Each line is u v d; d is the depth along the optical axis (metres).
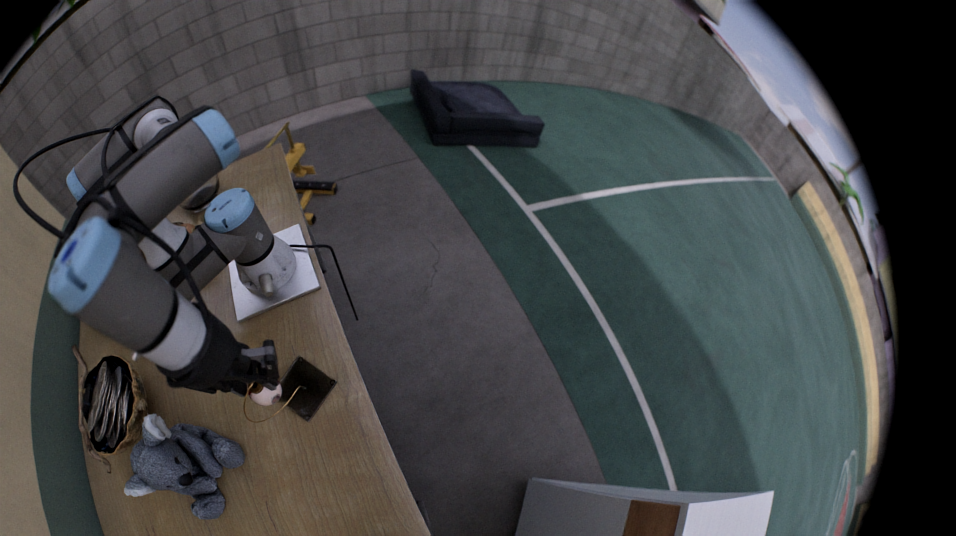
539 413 1.232
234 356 0.267
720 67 1.503
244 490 0.466
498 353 1.320
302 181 1.605
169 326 0.182
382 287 1.423
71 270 0.096
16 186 0.072
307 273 0.595
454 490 1.132
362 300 1.400
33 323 0.384
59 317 0.506
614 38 1.645
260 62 1.407
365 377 1.284
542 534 0.787
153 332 0.169
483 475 1.151
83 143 1.007
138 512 0.427
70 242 0.103
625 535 0.439
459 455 1.179
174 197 0.186
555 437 1.196
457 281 1.436
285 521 0.451
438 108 1.604
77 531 0.324
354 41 1.537
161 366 0.207
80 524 0.347
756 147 3.661
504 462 1.167
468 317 1.375
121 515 0.417
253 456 0.488
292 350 0.554
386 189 1.640
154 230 0.321
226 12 0.867
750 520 0.267
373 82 1.982
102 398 0.391
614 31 1.539
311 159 1.756
